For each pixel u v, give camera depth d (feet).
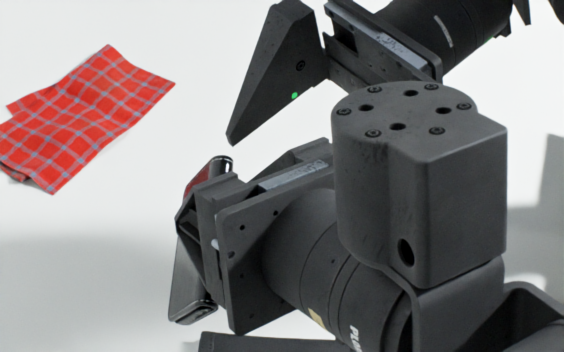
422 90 1.130
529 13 1.804
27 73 2.912
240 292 1.356
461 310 1.070
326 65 1.928
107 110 2.751
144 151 2.639
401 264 1.051
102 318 2.165
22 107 2.769
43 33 3.092
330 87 2.904
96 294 2.223
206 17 3.191
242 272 1.345
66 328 2.134
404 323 1.114
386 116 1.069
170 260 2.322
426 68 1.628
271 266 1.339
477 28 1.775
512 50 3.115
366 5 3.292
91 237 2.371
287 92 1.893
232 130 1.847
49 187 2.499
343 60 1.853
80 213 2.436
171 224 2.420
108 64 2.901
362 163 1.035
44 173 2.522
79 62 2.965
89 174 2.556
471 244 1.032
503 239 1.058
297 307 1.327
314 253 1.264
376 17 1.726
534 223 2.461
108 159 2.607
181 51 3.028
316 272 1.249
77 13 3.193
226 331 2.153
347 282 1.200
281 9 1.809
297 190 1.361
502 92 2.922
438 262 1.016
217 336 2.090
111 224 2.410
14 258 2.298
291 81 1.880
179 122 2.745
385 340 1.142
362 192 1.054
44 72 2.919
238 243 1.321
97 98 2.777
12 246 2.330
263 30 1.826
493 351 1.139
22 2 3.247
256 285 1.373
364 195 1.054
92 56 2.922
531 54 3.103
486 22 1.785
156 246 2.357
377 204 1.047
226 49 3.044
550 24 3.265
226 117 2.771
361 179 1.047
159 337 2.130
